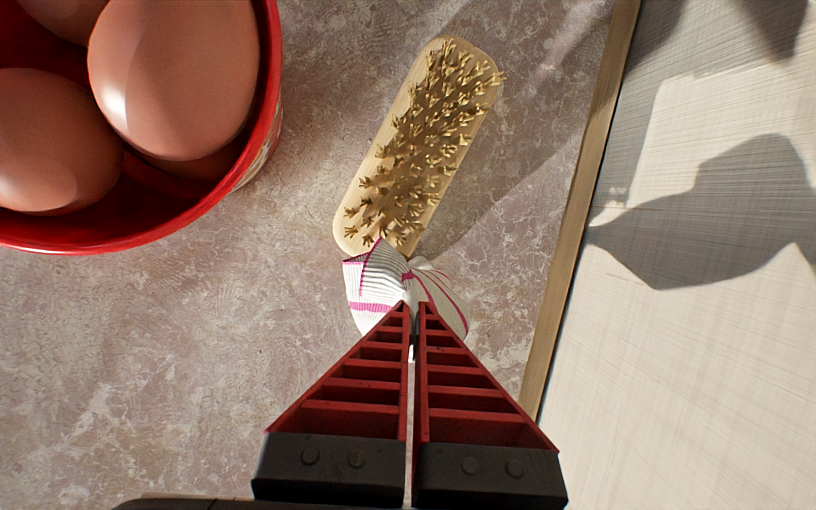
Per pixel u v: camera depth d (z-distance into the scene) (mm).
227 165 222
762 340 196
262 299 327
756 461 189
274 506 99
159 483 337
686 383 233
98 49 149
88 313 312
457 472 111
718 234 230
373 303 205
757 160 216
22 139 161
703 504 210
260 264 323
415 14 312
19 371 312
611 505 271
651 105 306
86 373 318
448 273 343
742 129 228
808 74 198
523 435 129
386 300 181
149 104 152
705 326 227
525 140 336
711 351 221
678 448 230
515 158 337
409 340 159
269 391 338
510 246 346
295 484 108
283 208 320
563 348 360
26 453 321
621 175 325
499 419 126
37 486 325
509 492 109
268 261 324
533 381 370
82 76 283
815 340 175
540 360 368
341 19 306
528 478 112
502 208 341
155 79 149
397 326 167
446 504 113
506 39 323
